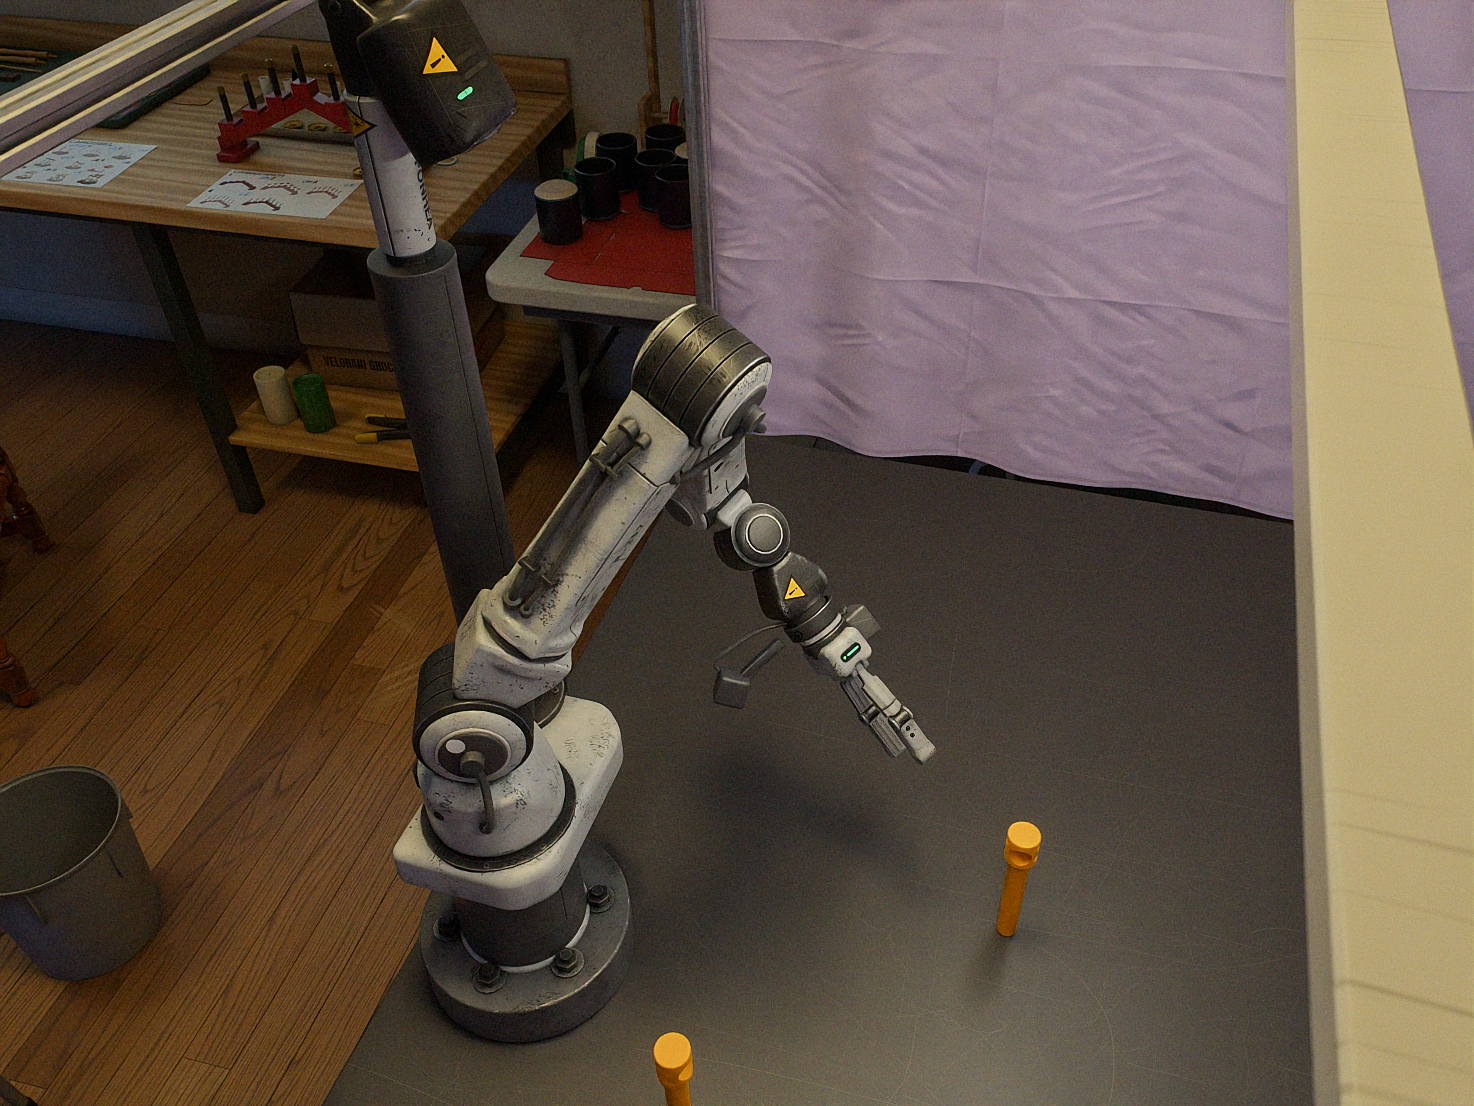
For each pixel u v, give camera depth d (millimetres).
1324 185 391
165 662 2549
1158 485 1464
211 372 2683
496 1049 969
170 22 600
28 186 2409
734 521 920
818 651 943
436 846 888
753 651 1288
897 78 1246
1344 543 263
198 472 3045
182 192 2373
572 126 2754
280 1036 1923
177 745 2378
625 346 3128
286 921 2076
